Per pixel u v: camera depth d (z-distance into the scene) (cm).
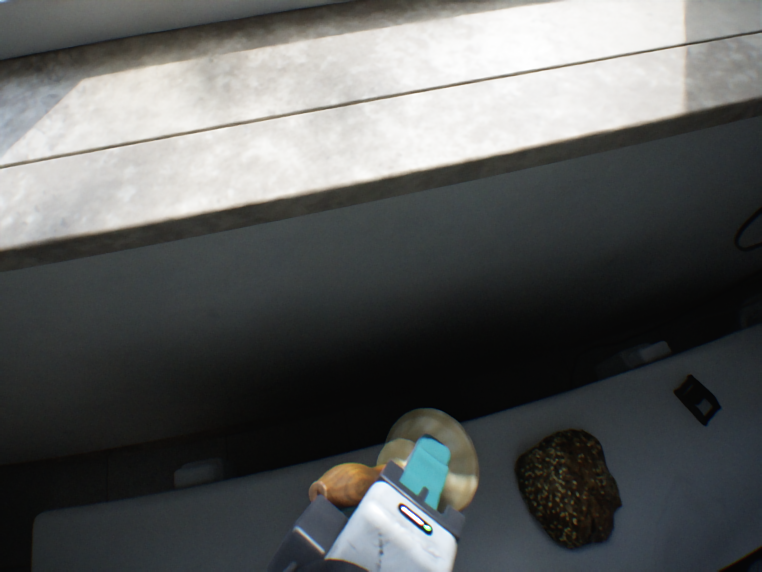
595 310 104.6
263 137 29.0
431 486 26.8
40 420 79.2
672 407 54.2
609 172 47.9
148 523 48.5
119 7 32.9
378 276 55.8
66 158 28.4
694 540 45.4
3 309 42.9
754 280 136.7
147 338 56.2
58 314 46.0
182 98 31.2
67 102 31.2
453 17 35.7
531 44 33.7
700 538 45.4
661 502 48.1
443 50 33.5
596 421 53.9
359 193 27.6
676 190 56.9
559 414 54.6
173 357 64.0
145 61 33.5
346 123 29.6
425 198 43.1
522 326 98.3
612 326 130.7
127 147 28.8
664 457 50.9
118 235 25.6
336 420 126.9
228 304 52.7
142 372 66.8
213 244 41.2
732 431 51.9
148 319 51.5
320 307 60.0
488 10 36.2
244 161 28.0
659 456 51.0
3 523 110.0
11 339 48.7
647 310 124.8
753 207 72.4
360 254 49.6
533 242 58.8
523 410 55.3
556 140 28.4
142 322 51.9
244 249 43.2
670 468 50.1
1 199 26.6
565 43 33.7
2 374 56.9
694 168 52.7
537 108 30.0
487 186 44.0
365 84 31.6
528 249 60.4
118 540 47.4
